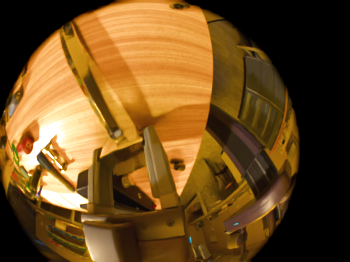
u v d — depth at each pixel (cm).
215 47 50.3
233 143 49.7
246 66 51.3
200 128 14.8
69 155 14.1
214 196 119.4
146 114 12.3
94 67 7.3
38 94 5.8
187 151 17.7
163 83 10.0
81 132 12.1
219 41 40.8
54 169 15.1
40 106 7.2
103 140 13.6
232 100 100.3
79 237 110.3
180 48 6.9
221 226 193.4
